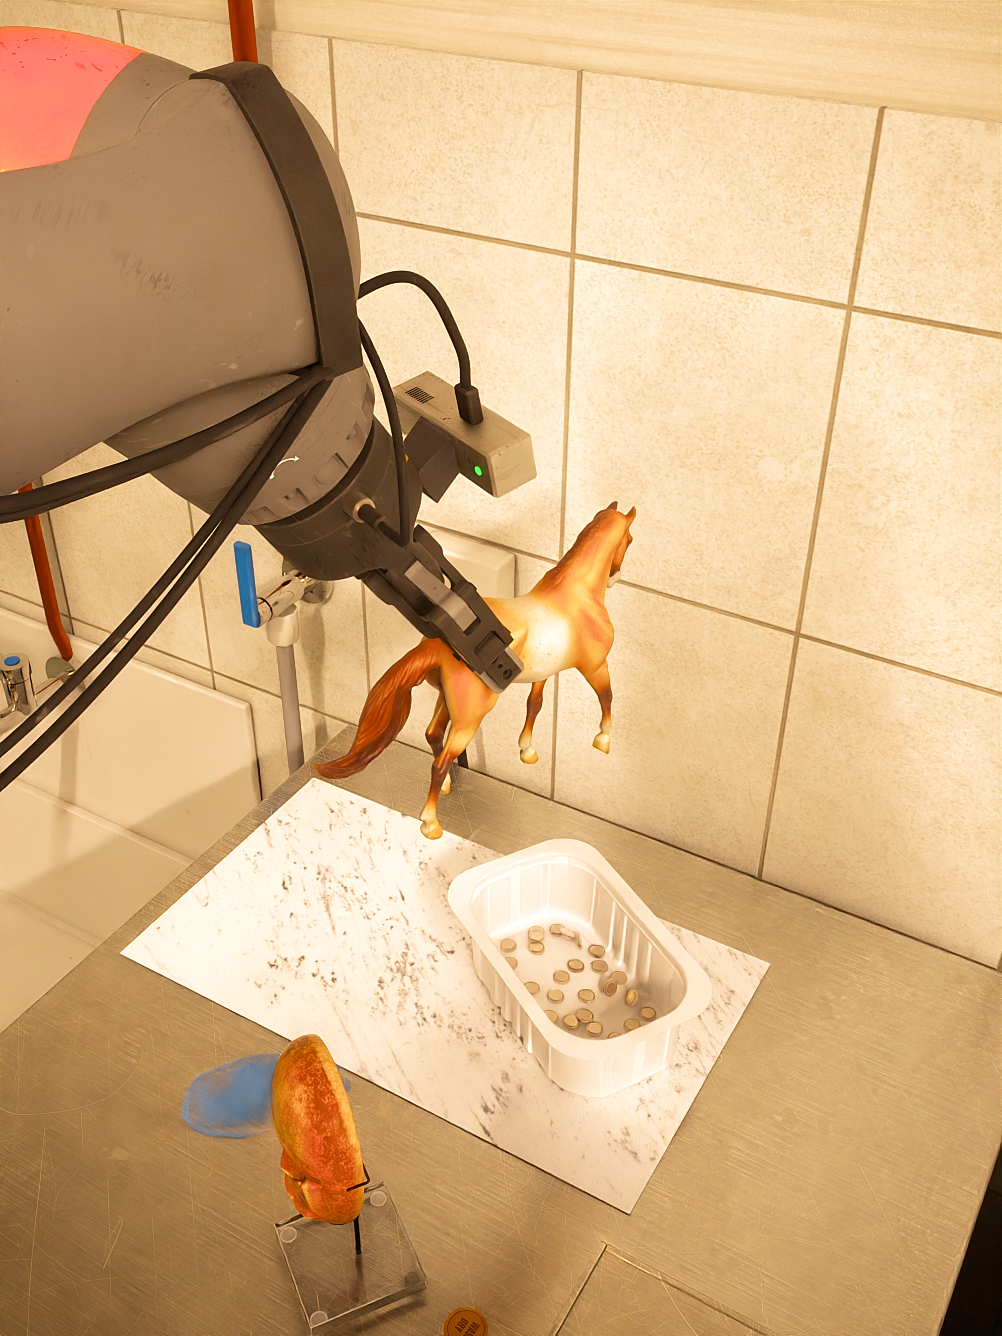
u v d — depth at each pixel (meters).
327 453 0.560
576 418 1.020
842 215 0.845
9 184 0.396
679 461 0.992
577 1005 0.961
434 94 0.948
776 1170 0.857
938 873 1.056
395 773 1.177
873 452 0.911
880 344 0.873
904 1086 0.910
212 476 0.548
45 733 0.506
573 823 1.124
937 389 0.868
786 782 1.089
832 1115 0.891
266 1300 0.786
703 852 1.174
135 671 1.455
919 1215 0.832
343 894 1.053
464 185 0.971
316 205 0.458
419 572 0.634
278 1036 0.941
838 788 1.065
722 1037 0.941
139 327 0.416
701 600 1.043
